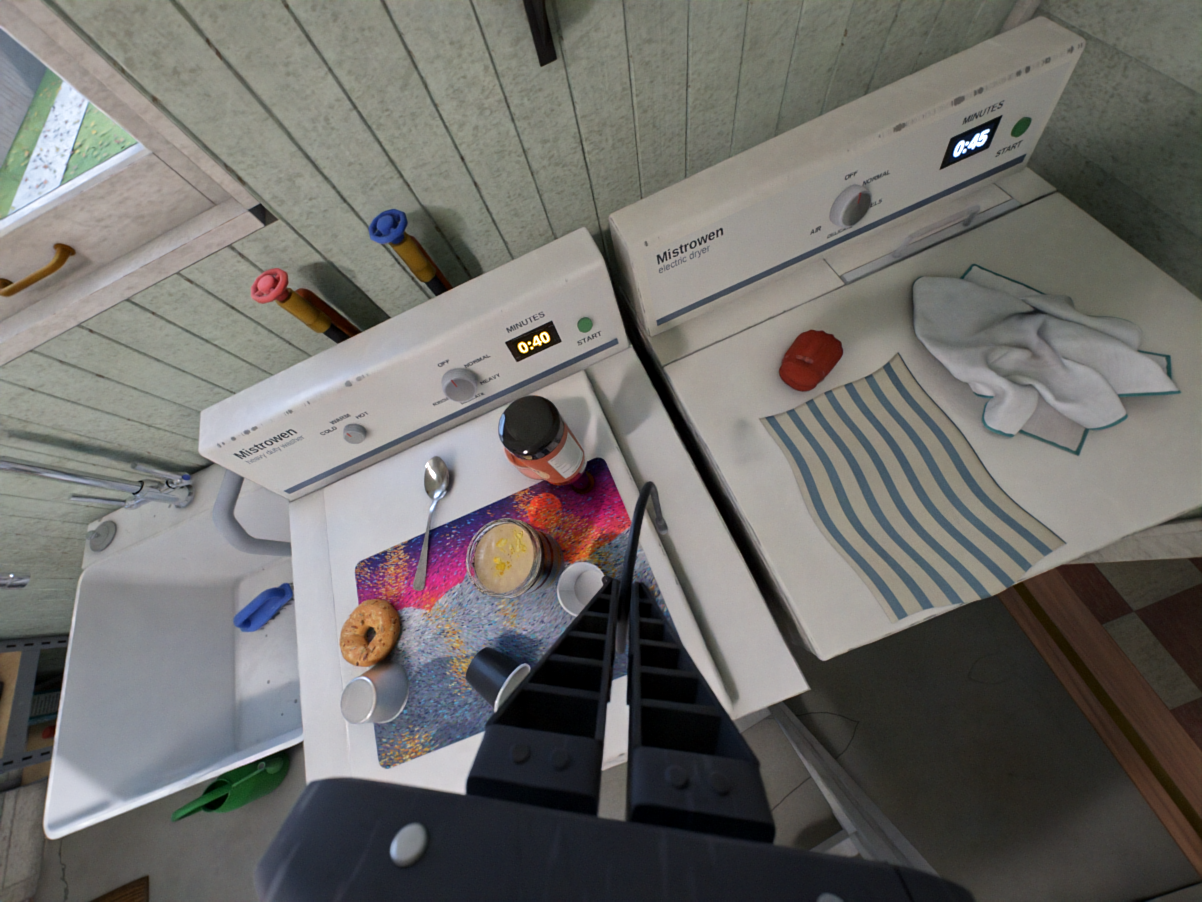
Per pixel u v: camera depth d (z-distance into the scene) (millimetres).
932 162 559
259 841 1357
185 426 732
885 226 620
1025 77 506
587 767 86
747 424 568
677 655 126
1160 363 482
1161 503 437
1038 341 516
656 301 602
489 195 569
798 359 543
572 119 521
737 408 579
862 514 497
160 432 723
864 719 1135
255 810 1395
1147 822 948
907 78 532
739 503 534
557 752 88
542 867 64
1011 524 460
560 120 517
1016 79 505
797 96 603
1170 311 501
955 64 523
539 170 563
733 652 476
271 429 574
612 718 458
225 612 1034
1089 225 562
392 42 398
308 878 62
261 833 1364
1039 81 515
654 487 205
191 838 1407
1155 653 1049
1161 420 463
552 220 640
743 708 455
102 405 632
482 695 453
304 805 72
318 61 391
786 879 64
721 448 564
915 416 523
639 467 579
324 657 580
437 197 545
